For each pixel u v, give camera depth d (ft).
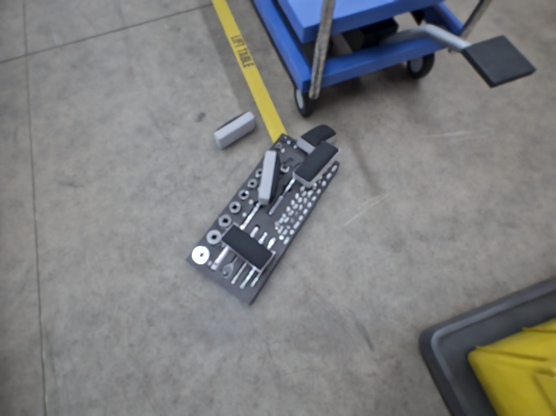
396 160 2.474
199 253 2.071
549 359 1.068
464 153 2.474
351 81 2.812
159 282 2.172
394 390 1.860
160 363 1.970
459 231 2.226
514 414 1.282
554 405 1.014
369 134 2.581
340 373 1.907
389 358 1.928
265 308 2.075
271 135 2.615
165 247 2.270
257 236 2.154
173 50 3.061
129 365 1.973
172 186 2.466
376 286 2.101
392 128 2.595
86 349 2.021
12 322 2.107
